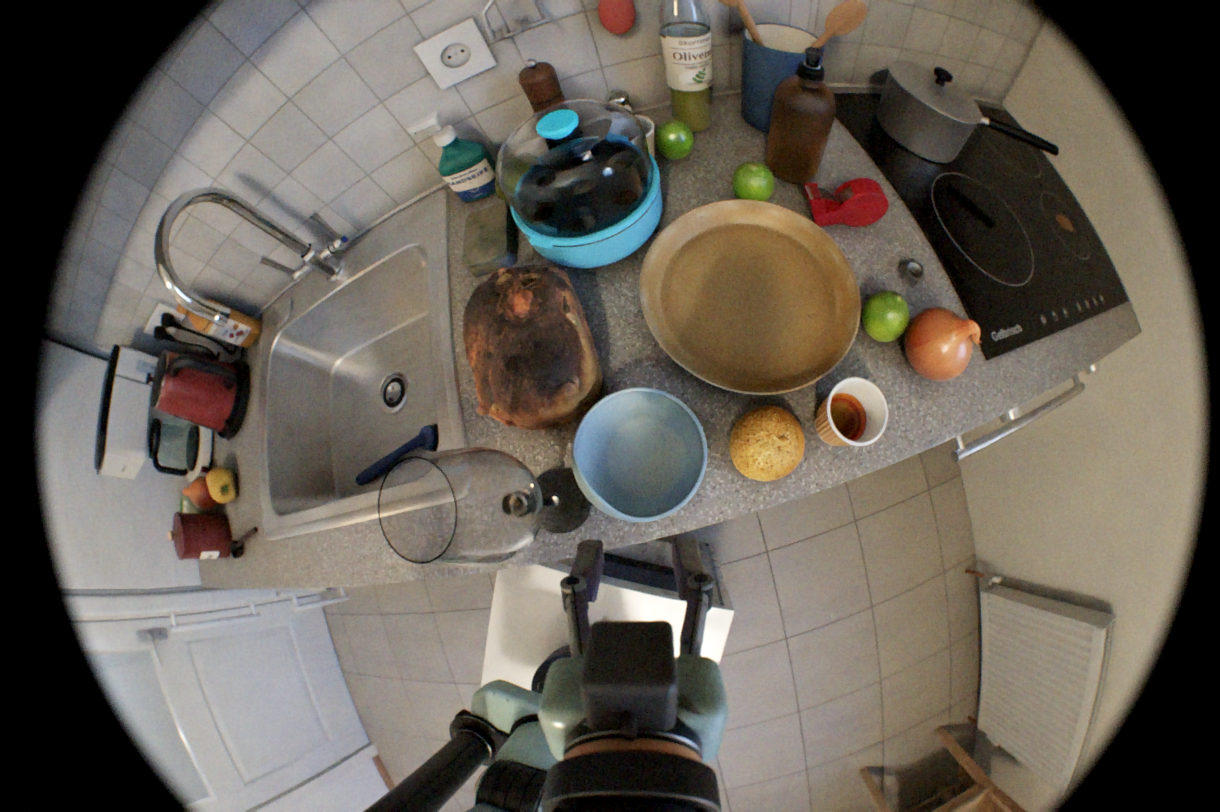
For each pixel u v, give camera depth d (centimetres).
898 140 38.7
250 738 66.2
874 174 39.9
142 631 43.5
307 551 45.5
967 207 35.7
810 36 29.7
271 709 85.5
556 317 33.6
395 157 43.9
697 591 15.0
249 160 29.5
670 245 41.4
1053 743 29.7
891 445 34.3
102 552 24.8
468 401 43.9
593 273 44.0
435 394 44.8
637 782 5.7
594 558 18.0
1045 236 31.9
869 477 114.4
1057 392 54.9
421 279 59.7
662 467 37.4
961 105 27.3
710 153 44.7
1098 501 41.4
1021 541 73.2
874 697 97.1
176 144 17.5
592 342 40.0
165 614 57.3
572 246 36.8
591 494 30.7
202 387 44.6
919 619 99.9
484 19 24.8
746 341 38.5
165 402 36.9
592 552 18.5
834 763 93.2
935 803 71.8
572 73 39.6
